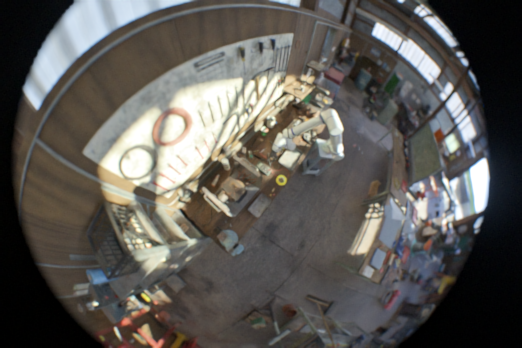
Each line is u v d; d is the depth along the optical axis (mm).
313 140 1749
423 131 1347
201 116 829
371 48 2738
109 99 309
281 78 1323
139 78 376
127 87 354
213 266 1752
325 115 1187
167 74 462
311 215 2157
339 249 1829
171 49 398
